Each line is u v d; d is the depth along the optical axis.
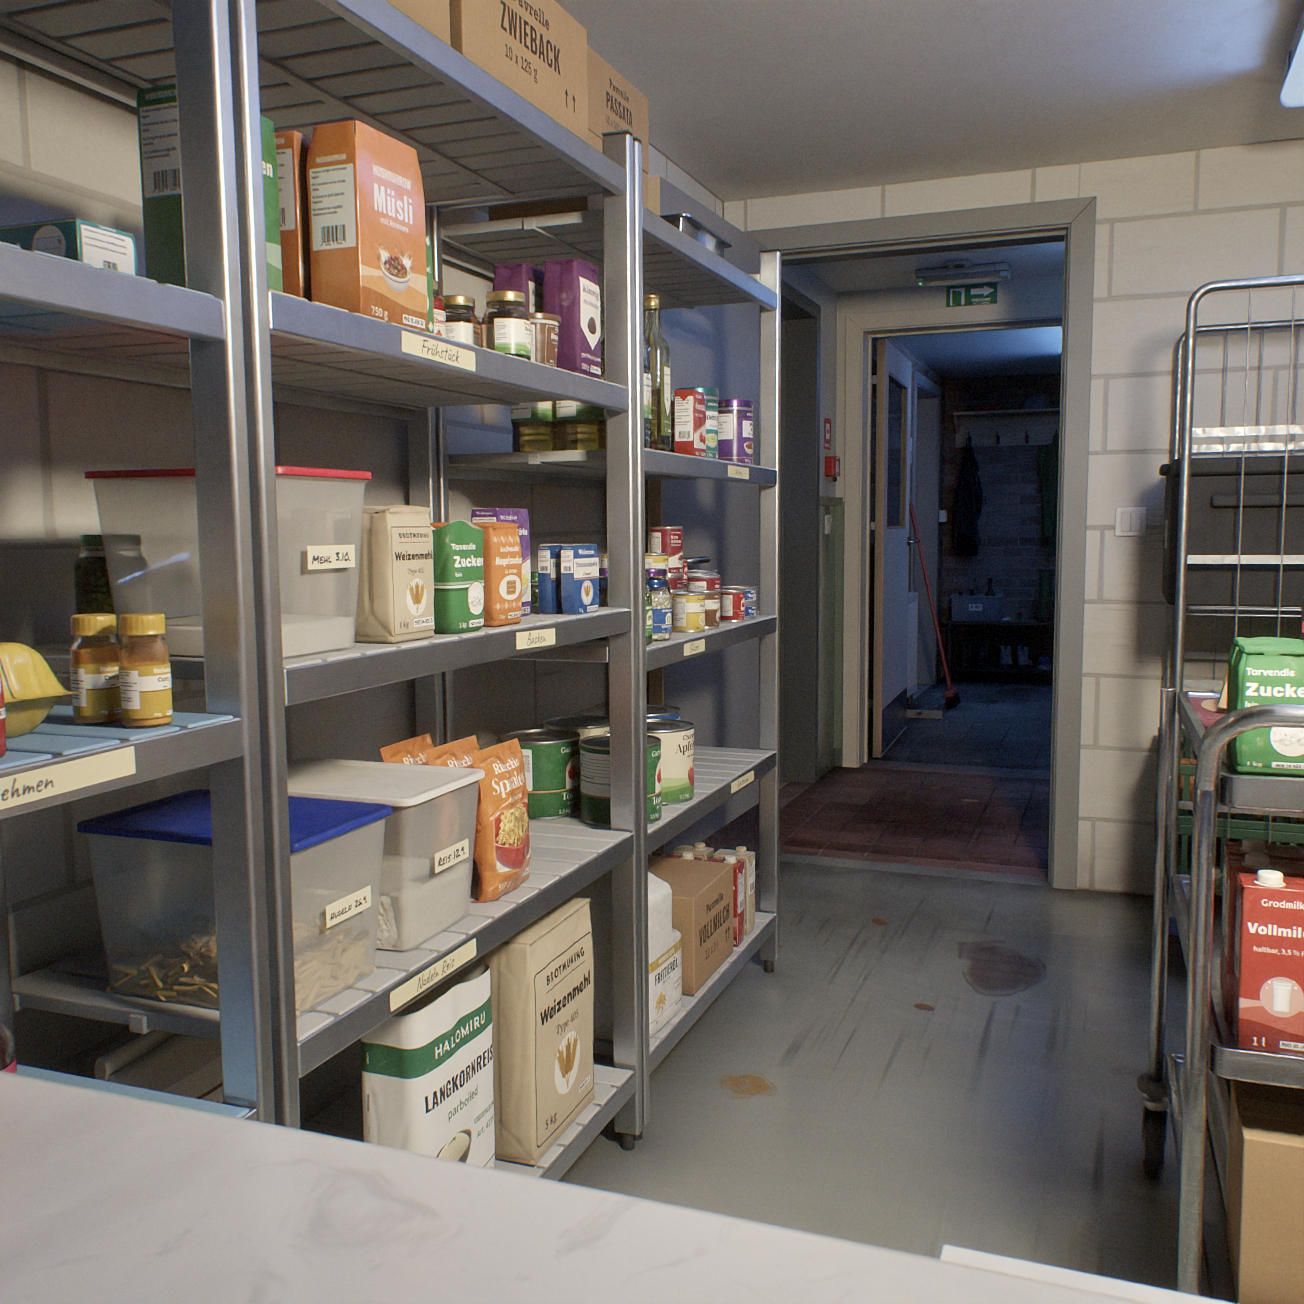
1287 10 2.573
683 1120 2.362
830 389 5.536
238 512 1.185
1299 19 2.620
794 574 5.374
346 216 1.392
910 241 3.828
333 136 1.393
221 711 1.210
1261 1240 1.429
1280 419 3.511
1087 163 3.625
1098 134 3.370
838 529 5.708
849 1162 2.203
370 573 1.483
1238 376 3.537
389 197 1.438
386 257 1.436
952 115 3.200
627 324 2.092
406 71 1.567
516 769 1.831
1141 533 3.661
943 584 9.099
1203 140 3.435
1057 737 3.797
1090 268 3.634
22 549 1.516
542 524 2.851
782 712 5.443
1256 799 1.361
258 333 1.204
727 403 2.810
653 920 2.336
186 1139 0.566
